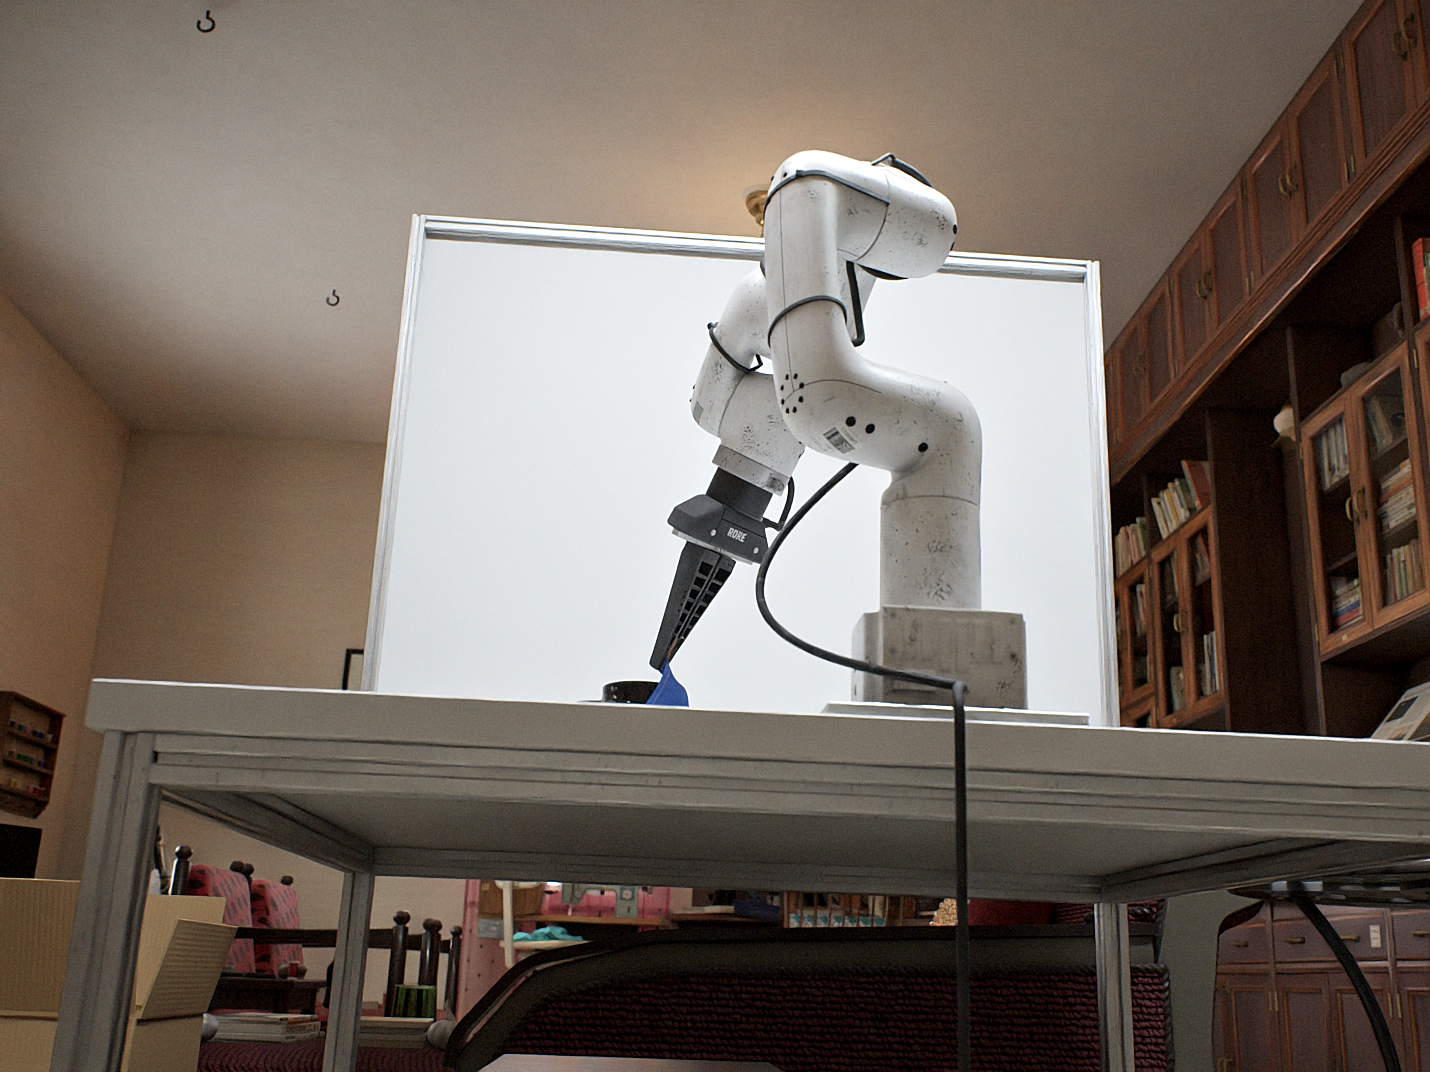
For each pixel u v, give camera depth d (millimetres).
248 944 4347
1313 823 976
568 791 944
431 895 6649
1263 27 3930
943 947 2018
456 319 2008
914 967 1995
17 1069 1572
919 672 999
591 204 4953
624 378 2002
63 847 6610
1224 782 979
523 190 4880
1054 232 5028
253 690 937
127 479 7131
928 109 4350
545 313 2021
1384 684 4116
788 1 3893
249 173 4835
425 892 6651
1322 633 4118
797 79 4228
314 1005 3856
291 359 6308
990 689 1004
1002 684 1006
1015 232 5037
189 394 6738
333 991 1702
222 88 4371
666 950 1994
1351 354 4414
